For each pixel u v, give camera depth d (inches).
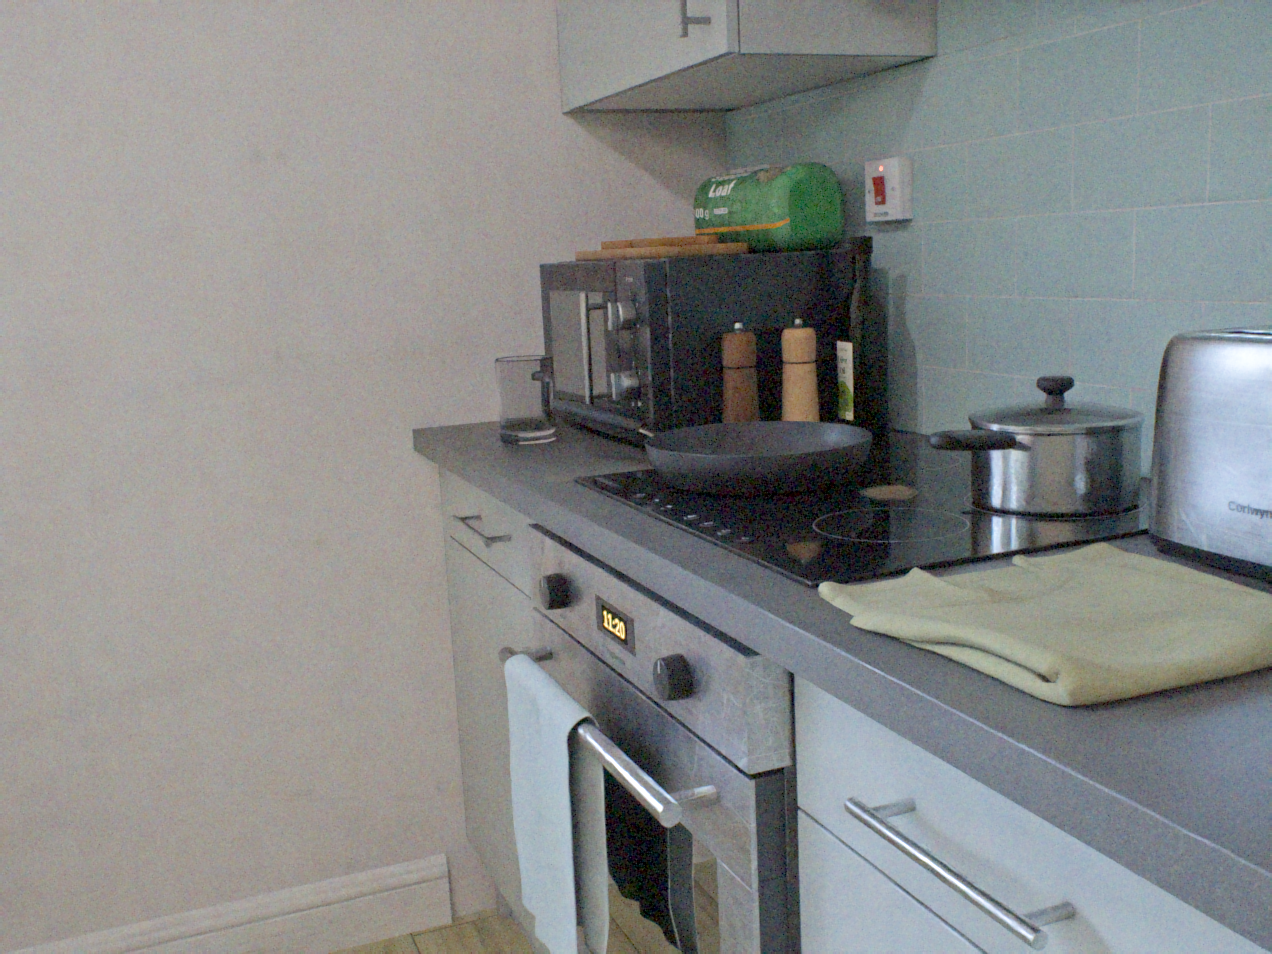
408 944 87.88
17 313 74.65
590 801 52.11
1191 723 28.44
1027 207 61.23
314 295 80.94
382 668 86.34
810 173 71.01
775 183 70.69
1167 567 39.63
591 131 86.31
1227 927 22.81
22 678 77.74
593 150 86.56
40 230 74.46
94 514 77.90
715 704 42.70
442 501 85.60
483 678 80.31
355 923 87.69
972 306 66.02
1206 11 50.25
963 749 29.75
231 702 82.79
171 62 75.78
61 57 73.54
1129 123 54.62
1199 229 51.75
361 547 84.54
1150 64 53.18
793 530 48.31
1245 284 49.95
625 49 73.68
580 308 71.01
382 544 85.05
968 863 32.82
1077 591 38.22
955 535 46.26
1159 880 24.25
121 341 77.02
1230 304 50.73
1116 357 56.85
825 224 71.85
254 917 84.87
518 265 85.76
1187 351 41.04
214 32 76.43
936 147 67.36
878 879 37.18
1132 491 49.05
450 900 90.84
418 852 89.35
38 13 72.77
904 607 37.41
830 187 71.64
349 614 84.91
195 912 83.84
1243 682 30.82
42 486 76.55
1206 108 50.76
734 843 42.52
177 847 82.87
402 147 81.66
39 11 72.78
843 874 39.13
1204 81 50.71
